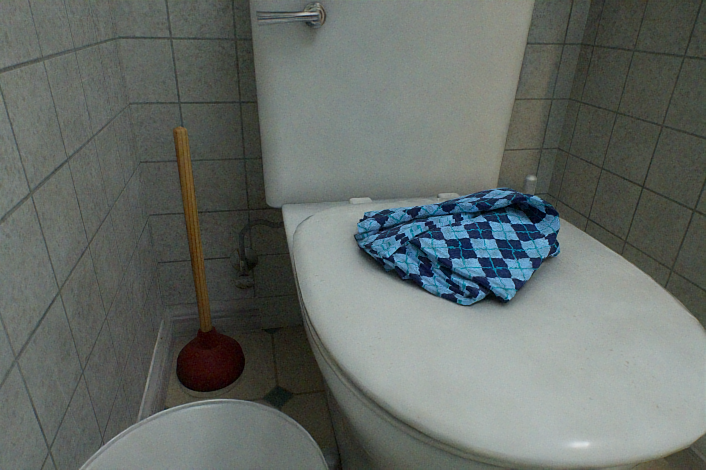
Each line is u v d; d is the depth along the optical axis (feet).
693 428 1.047
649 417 1.049
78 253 1.807
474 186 2.696
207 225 3.189
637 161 2.772
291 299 3.585
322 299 1.439
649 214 2.714
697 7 2.344
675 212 2.546
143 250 2.846
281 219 3.280
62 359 1.598
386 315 1.357
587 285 1.531
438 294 1.441
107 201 2.210
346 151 2.445
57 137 1.684
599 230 3.117
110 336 2.118
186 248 3.231
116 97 2.487
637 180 2.782
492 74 2.414
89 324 1.870
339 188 2.532
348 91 2.306
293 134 2.348
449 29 2.268
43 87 1.596
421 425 1.052
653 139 2.652
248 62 2.797
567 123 3.357
